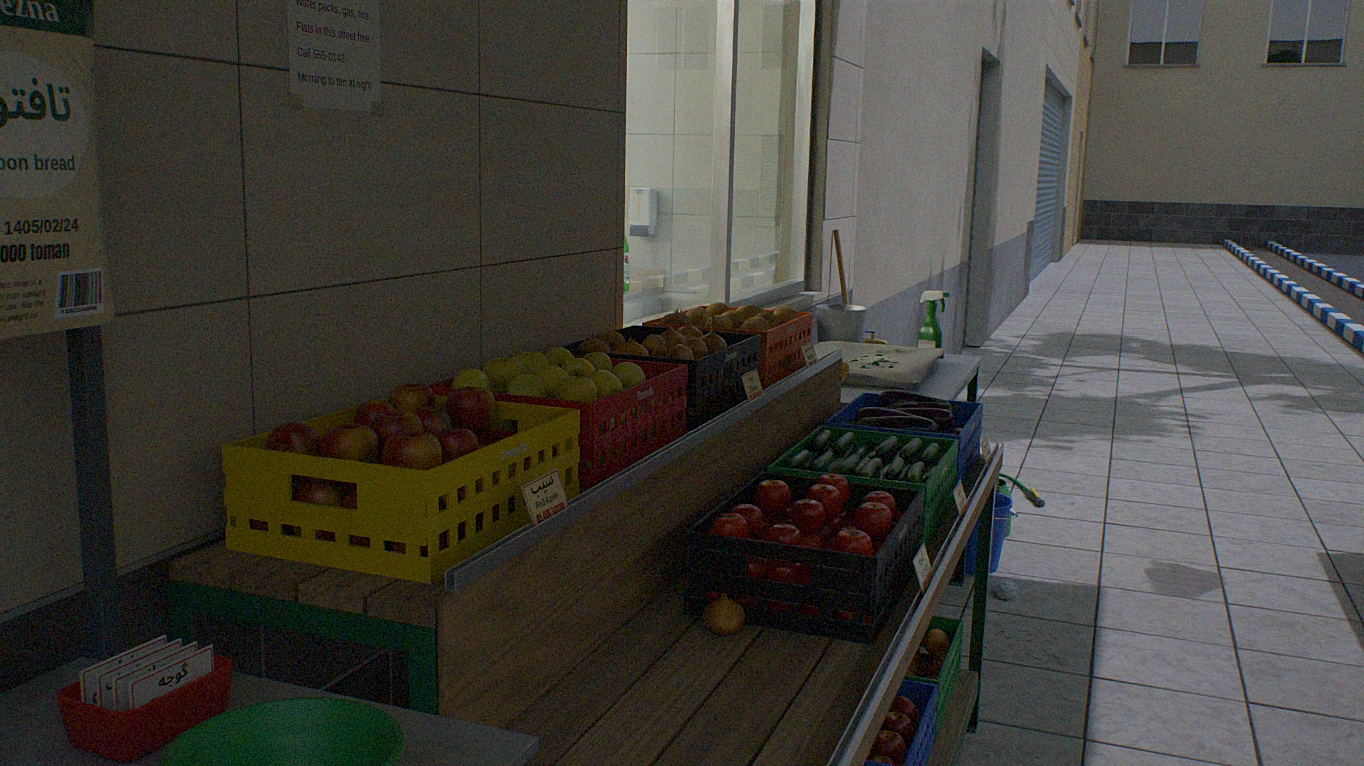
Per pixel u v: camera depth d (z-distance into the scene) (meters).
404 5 1.839
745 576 1.791
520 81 2.201
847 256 4.886
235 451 1.453
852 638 1.744
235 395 1.561
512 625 1.444
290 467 1.426
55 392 1.296
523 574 1.460
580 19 2.412
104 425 1.284
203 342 1.499
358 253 1.784
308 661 1.755
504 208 2.186
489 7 2.076
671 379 2.066
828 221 4.526
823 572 1.744
